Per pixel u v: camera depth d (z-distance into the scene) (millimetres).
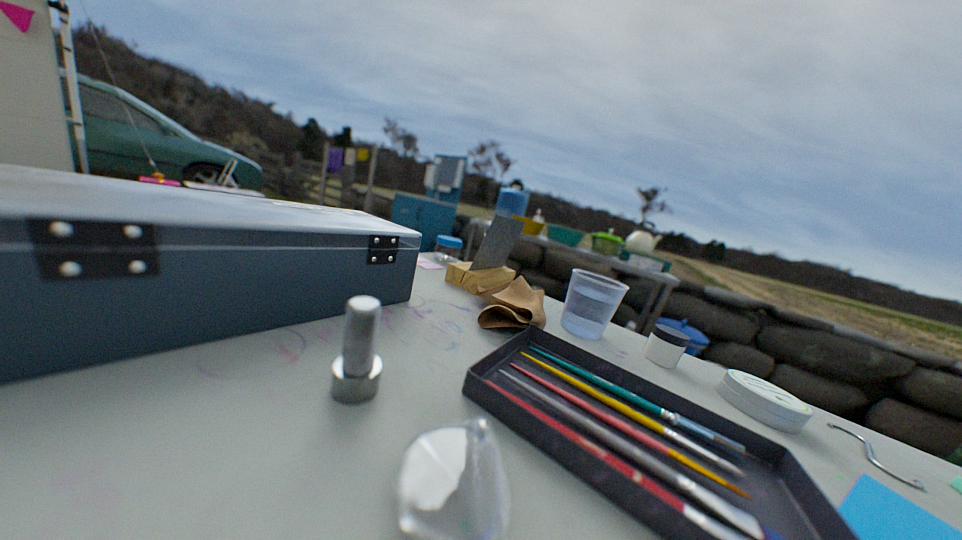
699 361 343
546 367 225
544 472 129
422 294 340
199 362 139
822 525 121
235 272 154
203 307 146
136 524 72
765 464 167
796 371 1527
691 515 111
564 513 110
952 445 1178
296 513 87
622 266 1406
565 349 254
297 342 180
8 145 1690
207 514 80
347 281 226
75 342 109
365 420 134
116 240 109
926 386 1213
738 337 1697
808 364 1484
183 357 139
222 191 2583
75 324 108
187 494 83
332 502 94
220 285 150
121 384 113
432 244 2742
